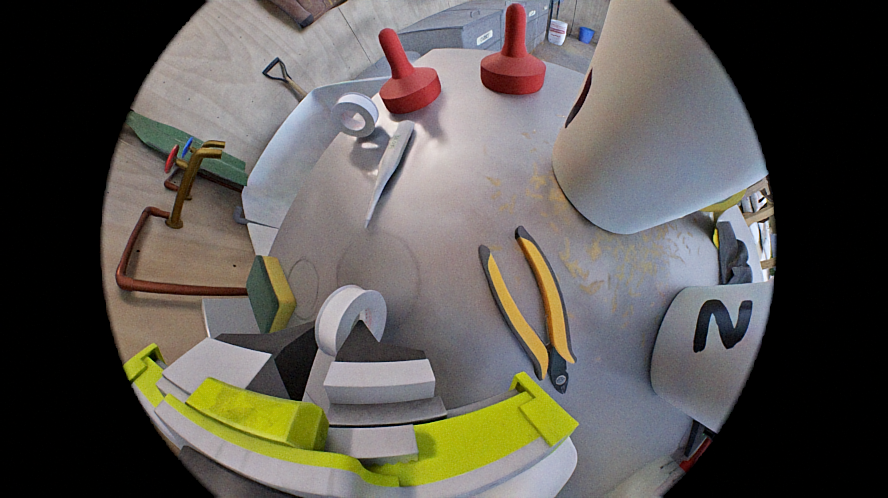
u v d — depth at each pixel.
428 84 0.141
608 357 0.078
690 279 0.060
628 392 0.063
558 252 0.105
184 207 0.153
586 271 0.097
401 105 0.157
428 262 0.127
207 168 0.244
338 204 0.164
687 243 0.066
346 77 0.760
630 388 0.063
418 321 0.120
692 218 0.065
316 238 0.164
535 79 0.117
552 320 0.087
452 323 0.114
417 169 0.146
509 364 0.098
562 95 0.125
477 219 0.124
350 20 0.463
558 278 0.102
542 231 0.110
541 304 0.101
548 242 0.108
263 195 0.500
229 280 0.182
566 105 0.122
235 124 0.418
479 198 0.127
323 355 0.136
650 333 0.069
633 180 0.050
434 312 0.119
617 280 0.088
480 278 0.116
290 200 0.625
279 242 0.187
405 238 0.136
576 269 0.099
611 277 0.090
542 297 0.099
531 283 0.106
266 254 0.297
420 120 0.160
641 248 0.085
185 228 0.138
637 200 0.055
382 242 0.140
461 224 0.126
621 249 0.091
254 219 0.362
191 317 0.082
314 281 0.154
